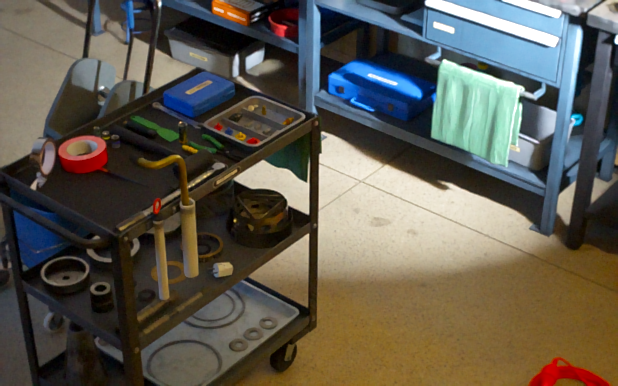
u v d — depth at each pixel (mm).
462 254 3973
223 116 3044
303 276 3866
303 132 3006
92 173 2844
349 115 4449
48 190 2779
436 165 4461
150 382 3184
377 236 4062
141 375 2823
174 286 3005
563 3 3579
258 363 3250
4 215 2868
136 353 2774
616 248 4004
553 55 3716
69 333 3058
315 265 3297
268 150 2910
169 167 2869
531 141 3992
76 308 2925
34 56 5244
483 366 3489
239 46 5032
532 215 4175
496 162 3966
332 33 4714
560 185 3972
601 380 3395
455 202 4245
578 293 3790
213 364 3246
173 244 3162
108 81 3705
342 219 4150
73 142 2892
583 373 3425
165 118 3076
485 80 3849
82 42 5366
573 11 3568
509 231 4090
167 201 2703
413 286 3822
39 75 5085
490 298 3768
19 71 5119
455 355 3532
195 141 2975
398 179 4375
